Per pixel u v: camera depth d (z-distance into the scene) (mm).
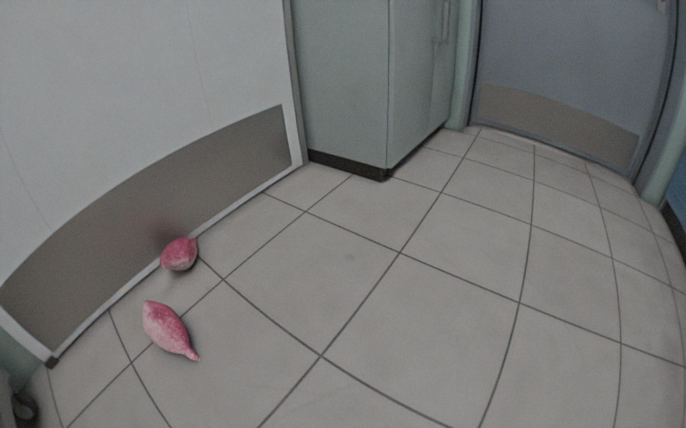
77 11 186
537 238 616
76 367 315
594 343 363
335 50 640
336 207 750
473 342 421
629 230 606
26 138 203
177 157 536
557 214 691
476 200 757
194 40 444
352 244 634
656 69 513
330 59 667
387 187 823
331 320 477
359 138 782
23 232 234
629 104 716
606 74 728
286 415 335
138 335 420
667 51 407
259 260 600
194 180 599
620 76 680
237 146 679
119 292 479
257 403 348
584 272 508
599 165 972
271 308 498
